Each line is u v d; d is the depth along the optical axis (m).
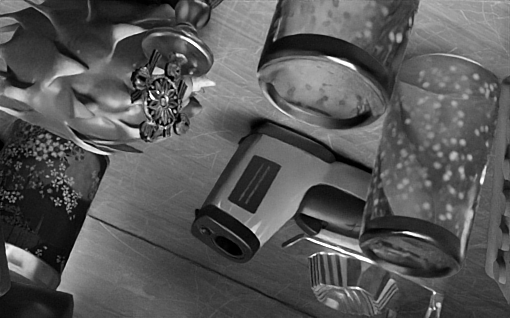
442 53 0.475
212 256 0.807
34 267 0.625
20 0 0.547
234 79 0.553
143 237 0.815
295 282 0.802
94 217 0.808
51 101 0.464
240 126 0.599
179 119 0.277
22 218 0.631
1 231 0.102
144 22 0.468
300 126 0.577
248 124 0.593
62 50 0.456
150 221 0.779
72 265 0.785
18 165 0.652
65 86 0.458
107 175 0.724
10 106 0.670
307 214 0.577
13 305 0.302
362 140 0.570
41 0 0.540
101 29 0.457
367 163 0.592
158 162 0.679
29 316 0.296
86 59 0.454
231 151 0.631
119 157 0.690
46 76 0.457
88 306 0.778
